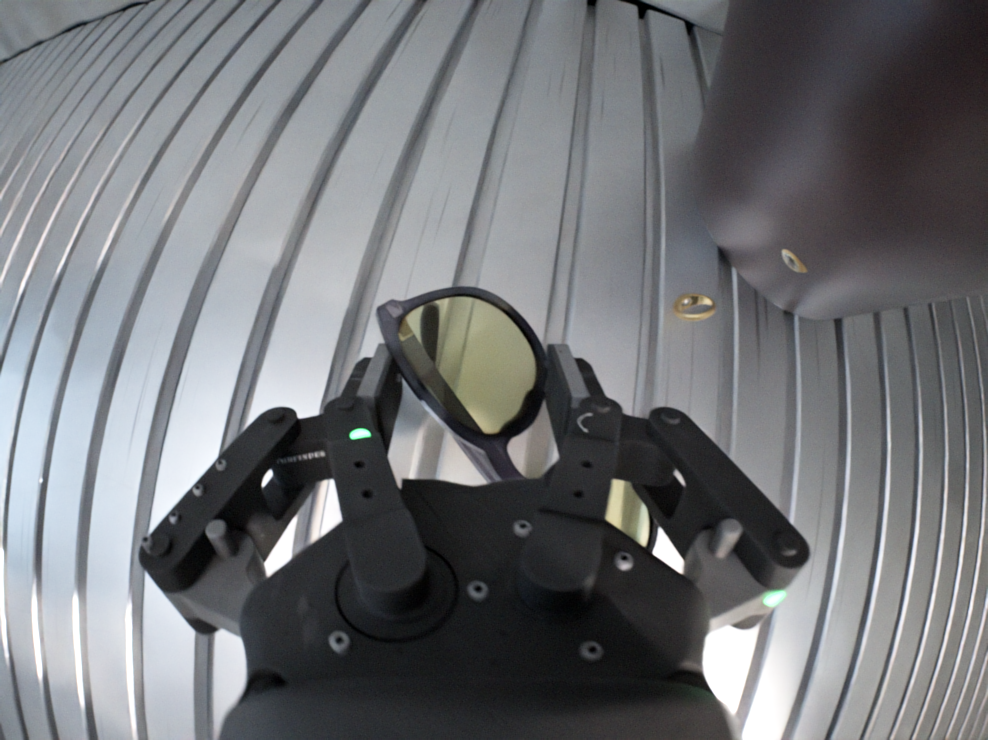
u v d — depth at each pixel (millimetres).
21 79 220
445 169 199
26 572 122
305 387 167
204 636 139
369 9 236
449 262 186
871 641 151
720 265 213
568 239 208
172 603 64
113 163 192
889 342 200
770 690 144
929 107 58
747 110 130
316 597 62
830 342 194
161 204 184
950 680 140
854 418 184
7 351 152
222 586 67
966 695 132
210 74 214
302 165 195
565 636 59
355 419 107
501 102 216
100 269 175
